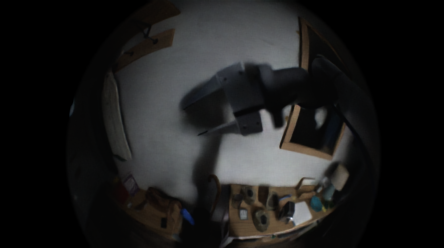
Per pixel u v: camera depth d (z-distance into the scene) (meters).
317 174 0.608
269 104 0.113
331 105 0.101
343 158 0.497
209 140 0.500
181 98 0.391
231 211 0.501
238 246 0.761
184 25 0.186
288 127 0.411
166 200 0.635
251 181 0.645
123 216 0.769
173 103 0.402
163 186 0.747
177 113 0.428
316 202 0.519
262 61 0.289
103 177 0.941
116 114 0.308
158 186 0.758
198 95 0.190
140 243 0.624
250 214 0.493
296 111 0.364
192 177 0.651
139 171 0.681
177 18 0.147
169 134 0.489
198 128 0.468
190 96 0.387
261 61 0.289
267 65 0.086
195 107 0.414
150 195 0.625
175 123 0.456
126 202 0.611
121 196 0.605
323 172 0.596
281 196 0.598
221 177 0.635
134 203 0.646
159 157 0.577
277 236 0.825
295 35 0.161
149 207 0.680
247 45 0.255
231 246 0.759
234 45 0.261
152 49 0.222
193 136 0.492
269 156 0.534
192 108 0.417
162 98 0.385
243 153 0.532
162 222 0.615
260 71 0.092
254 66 0.306
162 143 0.520
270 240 0.776
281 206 0.534
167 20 0.139
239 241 0.738
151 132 0.483
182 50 0.267
